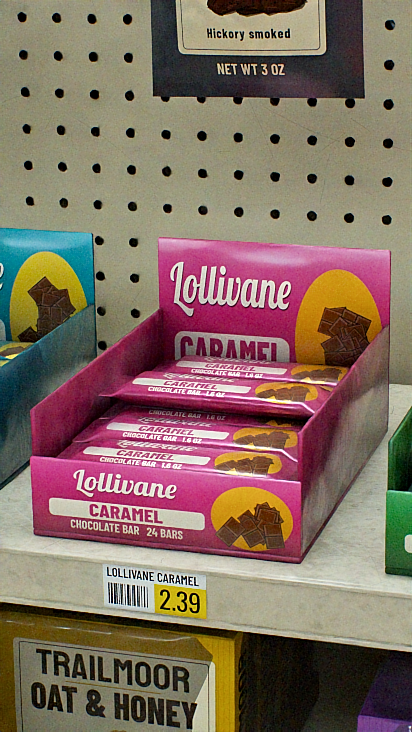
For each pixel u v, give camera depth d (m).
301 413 0.986
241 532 0.920
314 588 0.899
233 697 1.008
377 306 1.085
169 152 1.220
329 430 0.954
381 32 1.153
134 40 1.205
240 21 0.995
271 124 1.193
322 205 1.199
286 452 0.954
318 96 1.011
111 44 1.210
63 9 1.213
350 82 1.001
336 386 0.969
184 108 1.208
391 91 1.163
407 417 0.919
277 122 1.191
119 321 1.268
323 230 1.204
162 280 1.123
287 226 1.210
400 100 1.163
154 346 1.117
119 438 0.980
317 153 1.189
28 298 1.154
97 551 0.936
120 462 0.940
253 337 1.115
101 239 1.274
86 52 1.217
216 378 1.027
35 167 1.253
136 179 1.233
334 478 0.974
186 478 0.920
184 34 1.015
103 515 0.941
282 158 1.198
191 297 1.120
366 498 1.003
